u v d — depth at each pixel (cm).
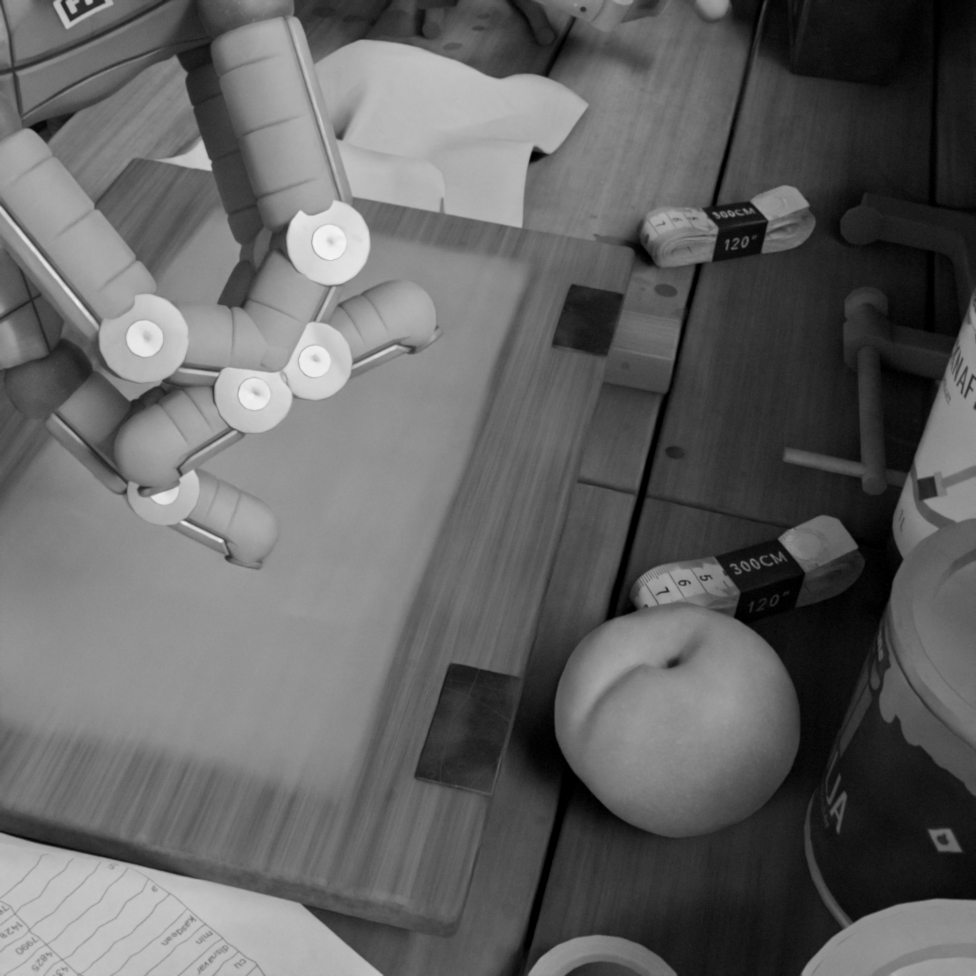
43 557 51.9
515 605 52.1
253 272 39.0
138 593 51.0
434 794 45.7
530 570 53.4
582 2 81.1
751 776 45.3
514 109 85.5
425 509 55.4
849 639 57.2
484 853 48.6
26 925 45.2
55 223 32.7
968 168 86.7
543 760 51.7
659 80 92.0
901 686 41.5
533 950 46.1
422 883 43.3
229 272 66.0
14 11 31.5
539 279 67.6
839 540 57.6
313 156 34.6
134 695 47.6
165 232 68.1
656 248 74.8
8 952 44.4
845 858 46.3
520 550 54.2
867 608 58.5
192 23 35.7
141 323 33.5
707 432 66.1
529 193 80.5
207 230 68.4
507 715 48.1
